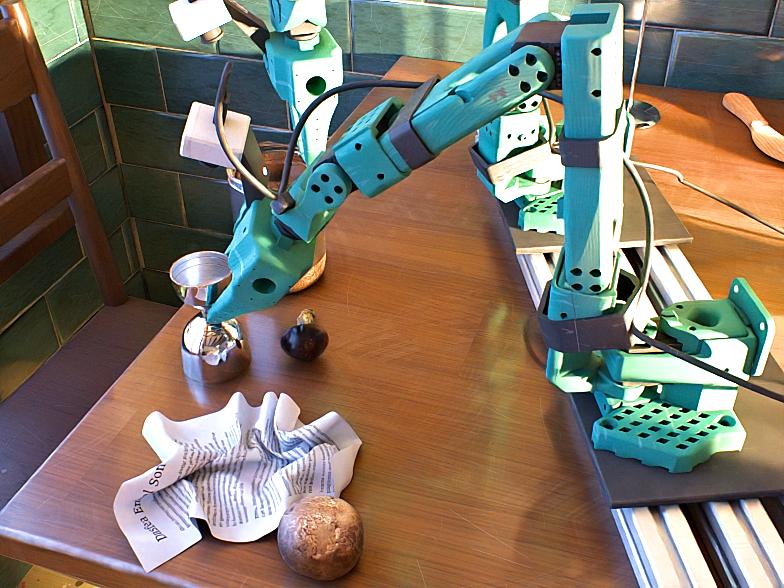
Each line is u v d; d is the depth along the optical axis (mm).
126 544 531
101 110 1359
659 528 506
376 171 489
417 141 469
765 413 564
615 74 433
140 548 521
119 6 1256
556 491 560
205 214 1426
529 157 709
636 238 728
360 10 1141
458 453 587
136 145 1391
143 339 1144
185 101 1313
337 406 624
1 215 998
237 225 583
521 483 566
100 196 1396
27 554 544
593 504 552
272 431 596
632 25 1044
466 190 867
